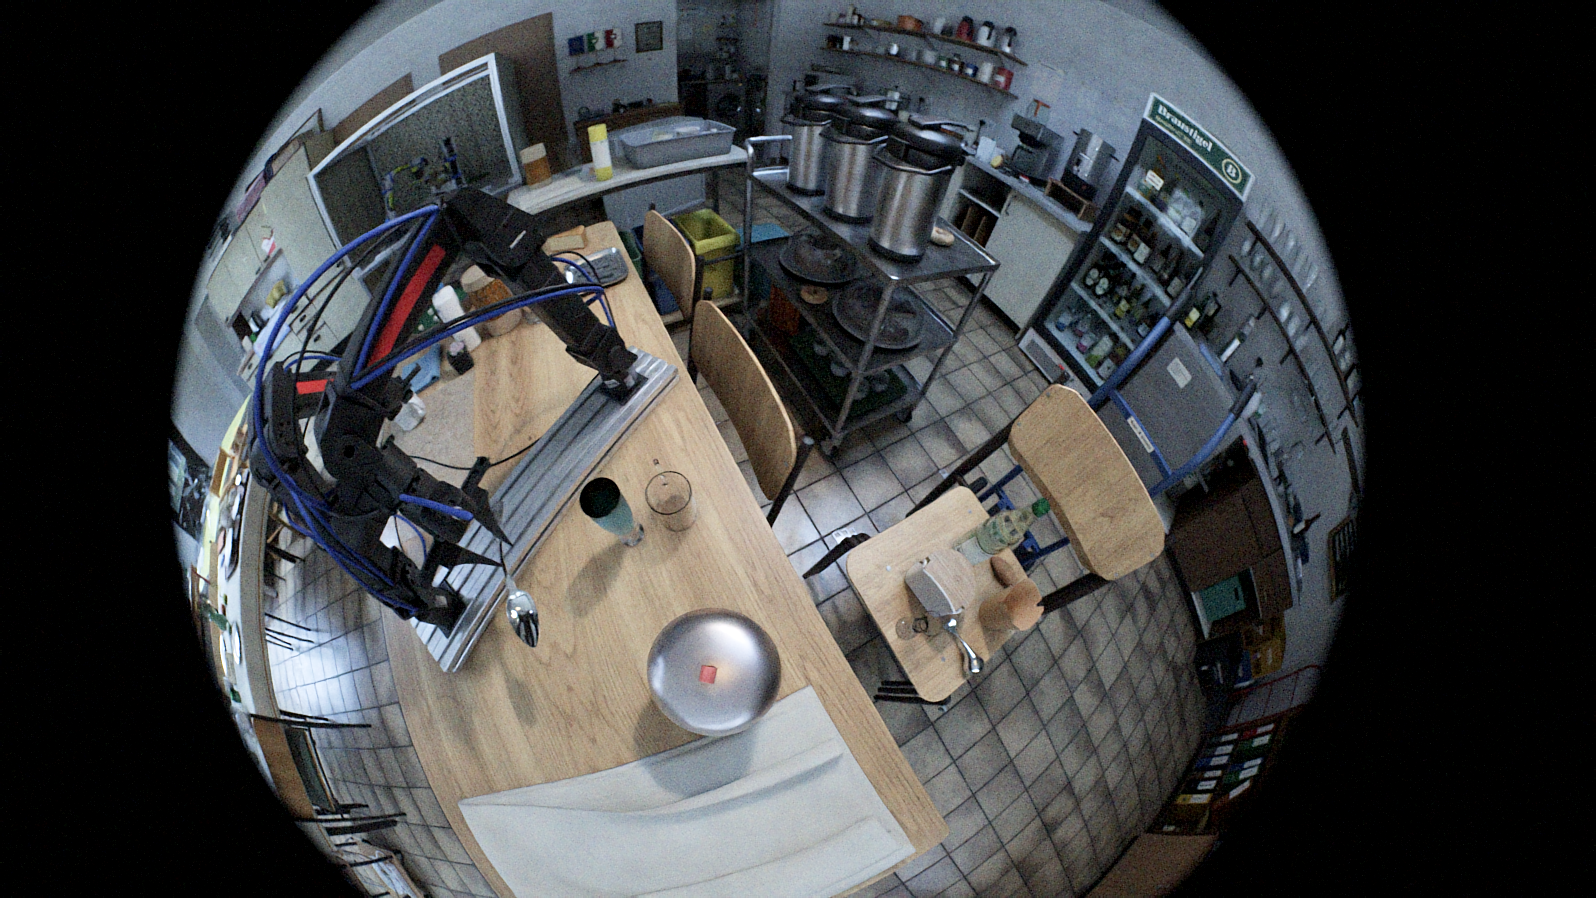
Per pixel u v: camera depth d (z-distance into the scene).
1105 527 0.545
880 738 0.409
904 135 0.536
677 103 2.069
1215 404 0.799
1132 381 1.263
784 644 0.477
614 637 0.463
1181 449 1.058
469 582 0.435
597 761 0.366
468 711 0.362
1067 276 1.389
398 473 0.238
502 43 0.949
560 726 0.384
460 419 0.622
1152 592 1.179
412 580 0.322
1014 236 1.622
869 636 1.146
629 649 0.457
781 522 1.338
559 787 0.328
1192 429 0.968
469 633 0.401
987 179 1.773
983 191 1.830
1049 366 1.757
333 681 0.656
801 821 0.336
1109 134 0.907
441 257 0.206
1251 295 0.535
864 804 0.346
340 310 1.445
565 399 0.659
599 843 0.285
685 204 2.537
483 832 0.230
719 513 0.568
